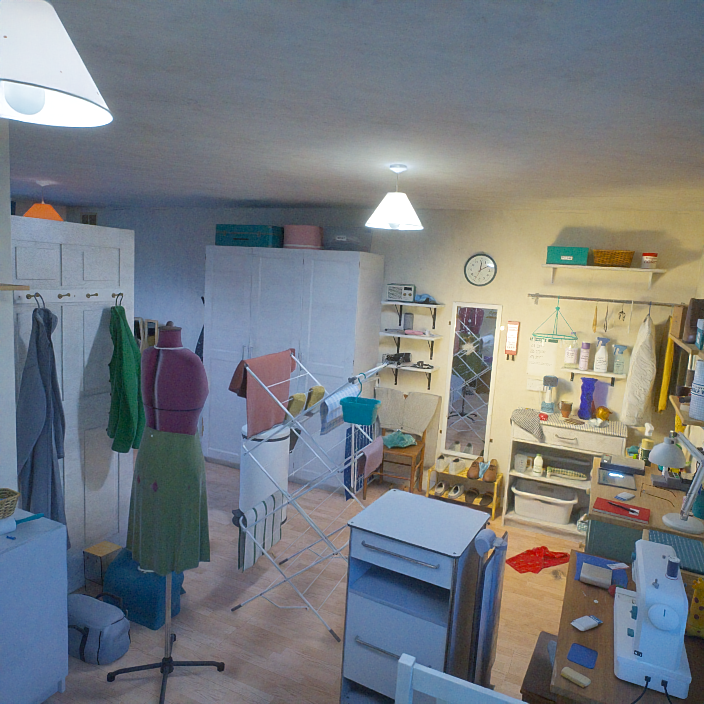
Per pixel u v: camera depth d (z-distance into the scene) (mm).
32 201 5985
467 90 1663
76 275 2847
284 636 2799
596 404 4198
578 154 2381
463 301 4545
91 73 1714
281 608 3028
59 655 2293
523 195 3577
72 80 908
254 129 2288
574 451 4263
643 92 1591
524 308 4349
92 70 1686
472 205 4199
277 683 2479
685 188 3006
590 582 2052
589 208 3984
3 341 2360
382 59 1464
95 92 957
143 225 5901
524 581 3452
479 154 2494
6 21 874
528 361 4374
